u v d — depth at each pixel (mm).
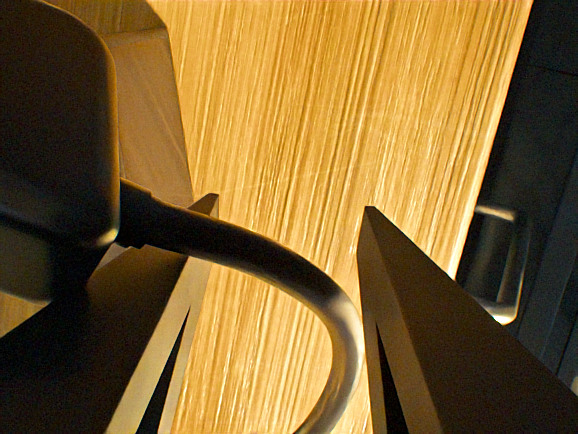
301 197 262
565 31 1065
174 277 102
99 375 84
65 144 92
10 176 85
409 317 98
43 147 90
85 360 86
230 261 107
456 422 81
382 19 240
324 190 259
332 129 253
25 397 79
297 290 116
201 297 123
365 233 123
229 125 263
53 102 95
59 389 81
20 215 85
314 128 254
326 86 250
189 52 261
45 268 90
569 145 1099
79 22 107
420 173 248
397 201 252
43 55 99
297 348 276
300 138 257
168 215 101
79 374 83
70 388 81
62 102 96
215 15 255
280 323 276
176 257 106
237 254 107
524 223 495
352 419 277
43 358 85
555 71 1082
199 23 257
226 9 253
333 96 250
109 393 81
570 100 1085
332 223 261
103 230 89
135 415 89
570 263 1001
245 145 263
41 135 91
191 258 108
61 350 86
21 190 85
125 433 86
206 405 293
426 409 86
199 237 103
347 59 246
